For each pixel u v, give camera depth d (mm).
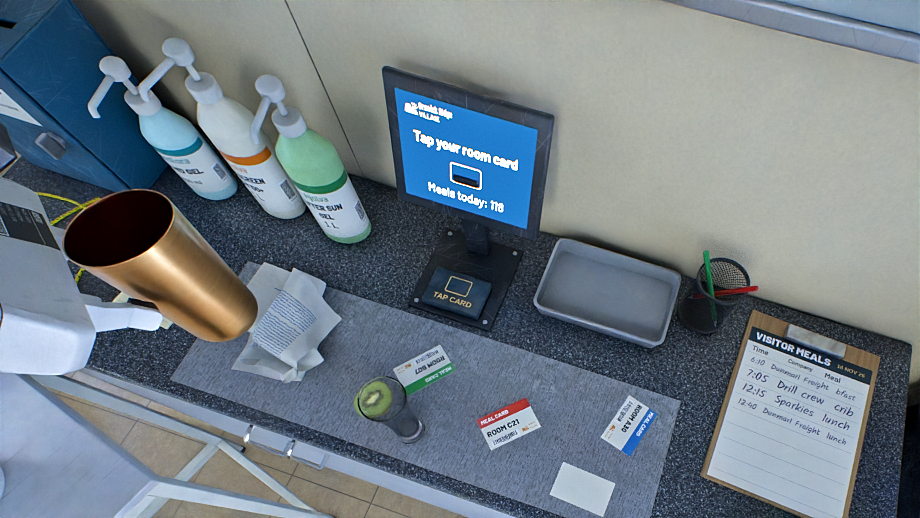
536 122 556
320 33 611
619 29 489
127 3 675
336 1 565
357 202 736
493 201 651
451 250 789
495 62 565
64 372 291
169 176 824
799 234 650
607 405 717
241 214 806
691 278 799
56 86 659
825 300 750
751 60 476
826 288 726
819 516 674
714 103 525
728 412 719
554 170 687
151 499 803
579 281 785
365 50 610
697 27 465
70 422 803
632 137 596
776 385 736
